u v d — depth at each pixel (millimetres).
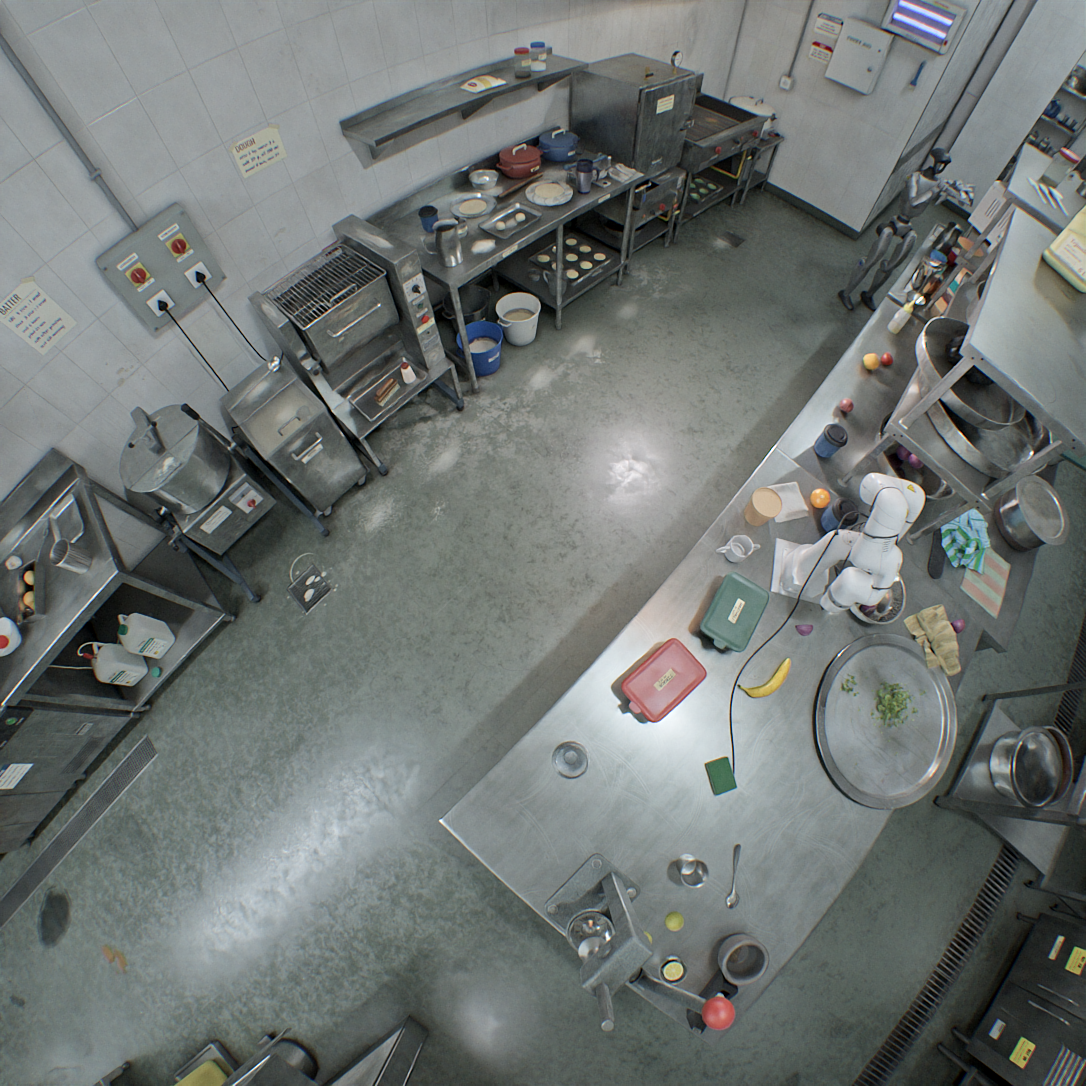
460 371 2805
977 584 1395
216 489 1782
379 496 2481
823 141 3020
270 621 2212
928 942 1554
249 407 1874
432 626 2218
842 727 1199
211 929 1598
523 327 2706
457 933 1677
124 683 1858
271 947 1594
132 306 1363
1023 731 1611
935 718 1192
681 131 2416
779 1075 1355
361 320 1804
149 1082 1222
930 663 1236
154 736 1952
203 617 2086
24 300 1078
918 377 1277
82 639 1919
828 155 3084
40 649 1272
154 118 1049
